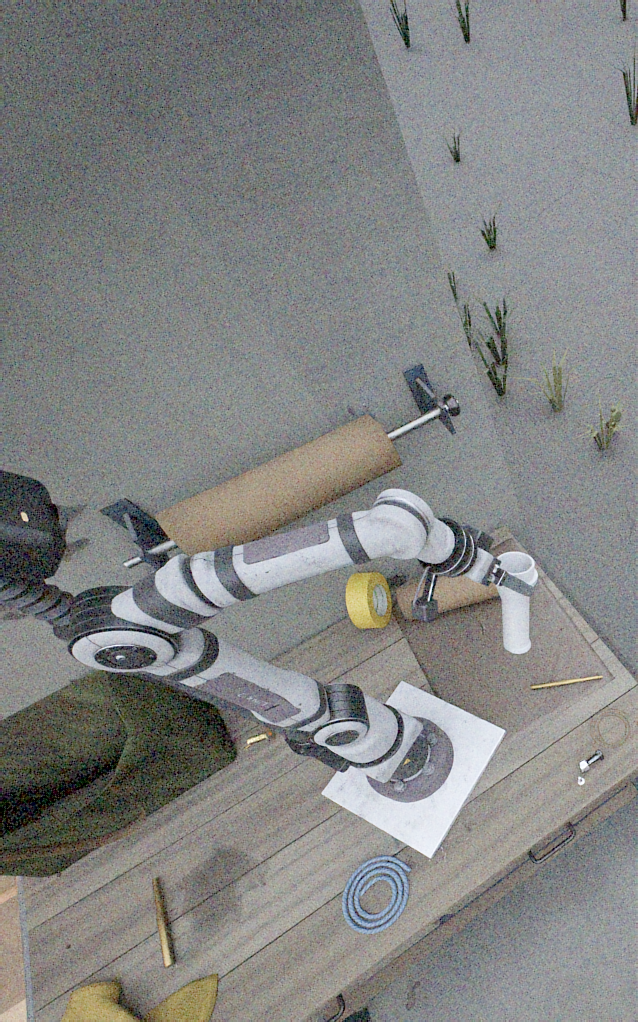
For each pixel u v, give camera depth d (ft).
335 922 2.994
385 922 2.969
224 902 3.105
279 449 2.858
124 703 2.999
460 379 3.178
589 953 5.069
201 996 2.849
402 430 2.870
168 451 2.579
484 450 3.677
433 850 3.078
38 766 3.188
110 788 2.828
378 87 2.142
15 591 1.513
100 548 2.727
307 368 2.655
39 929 3.143
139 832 3.354
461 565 1.907
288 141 2.100
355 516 1.619
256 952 2.970
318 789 3.377
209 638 1.786
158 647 1.583
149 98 1.872
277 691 2.057
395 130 2.247
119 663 1.567
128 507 2.640
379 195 2.353
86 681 3.121
